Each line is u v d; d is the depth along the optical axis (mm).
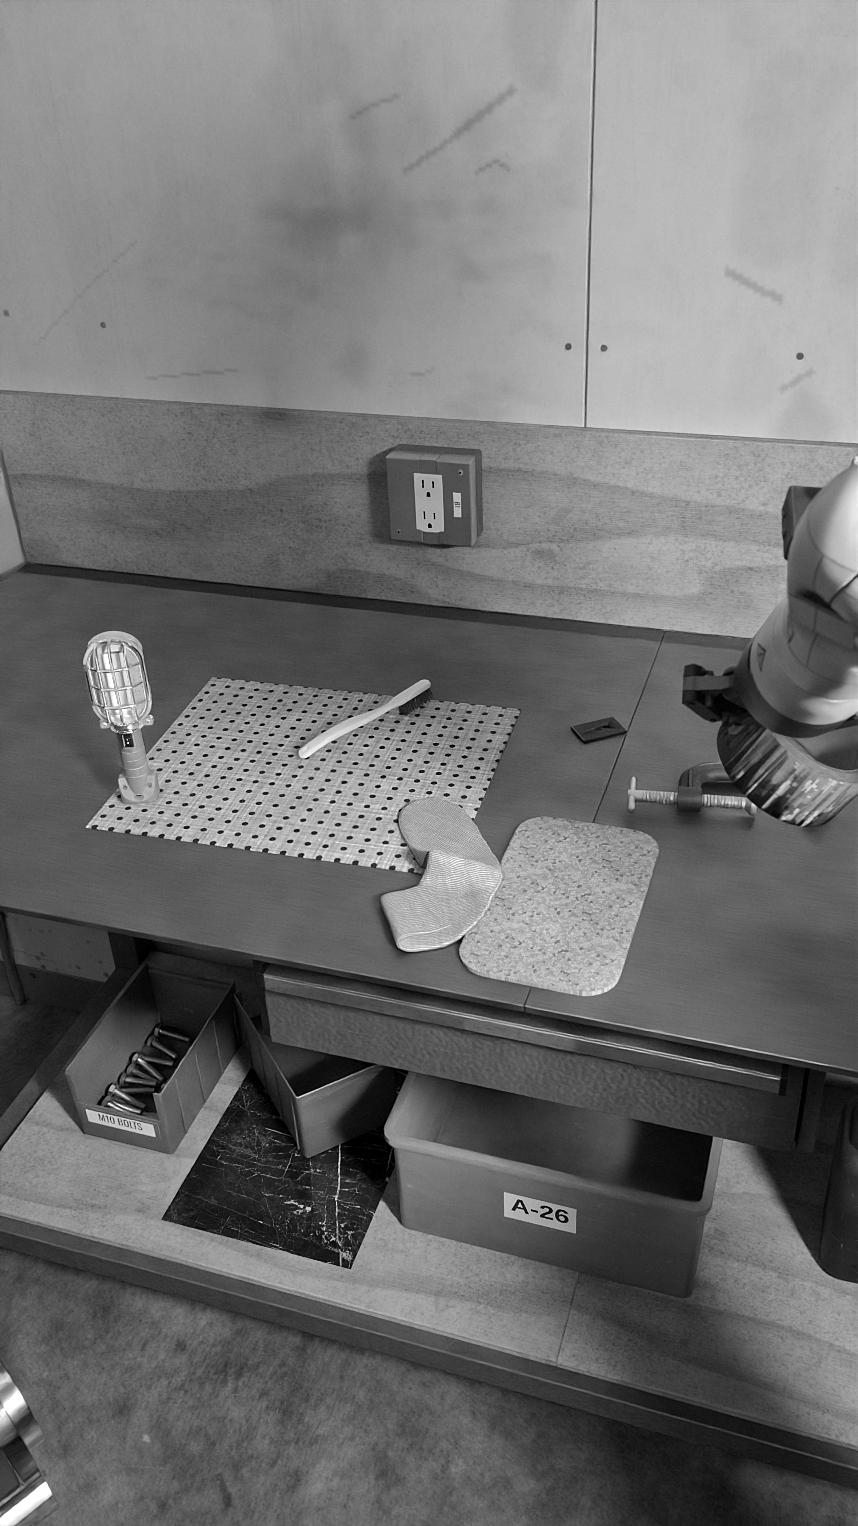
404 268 1466
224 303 1556
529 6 1291
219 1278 1657
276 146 1440
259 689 1500
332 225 1466
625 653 1539
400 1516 1599
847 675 661
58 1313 1853
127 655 1232
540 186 1375
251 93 1418
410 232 1443
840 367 1377
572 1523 1583
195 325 1583
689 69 1276
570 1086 1197
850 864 1183
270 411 1596
